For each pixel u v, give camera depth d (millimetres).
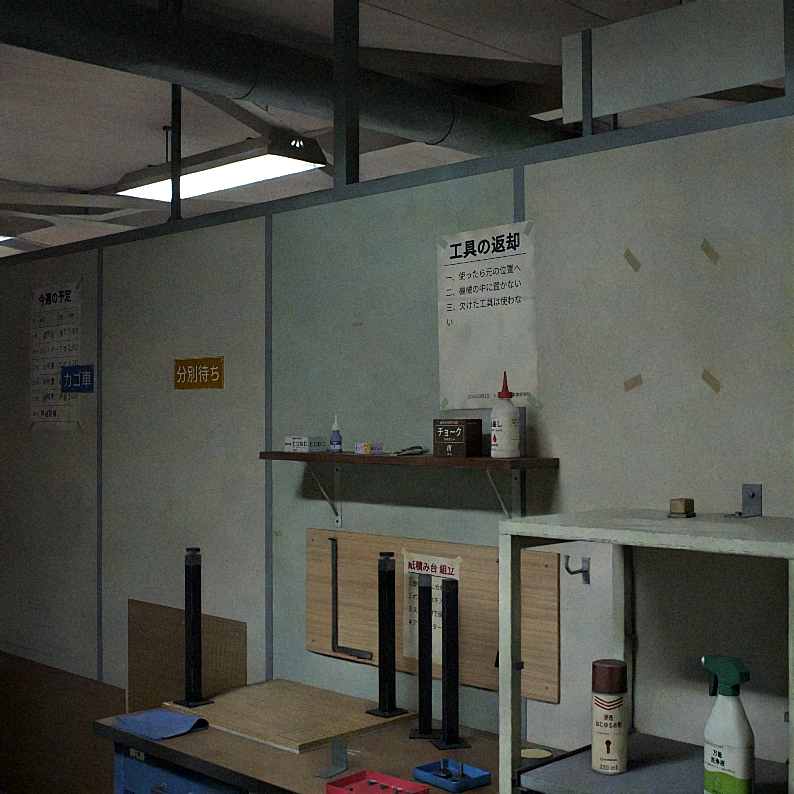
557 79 4431
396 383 2907
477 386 2715
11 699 4307
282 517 3212
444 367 2789
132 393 3751
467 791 2248
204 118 5985
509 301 2651
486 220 2706
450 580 2565
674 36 2409
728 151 2269
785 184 2184
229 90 3595
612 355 2456
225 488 3396
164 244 3633
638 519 2146
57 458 4087
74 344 4008
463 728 2703
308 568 3118
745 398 2238
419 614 2643
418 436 2851
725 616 2262
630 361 2424
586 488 2498
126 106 5738
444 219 2799
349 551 3006
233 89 3592
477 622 2697
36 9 3053
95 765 3884
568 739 2522
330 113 3885
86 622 3938
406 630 2857
